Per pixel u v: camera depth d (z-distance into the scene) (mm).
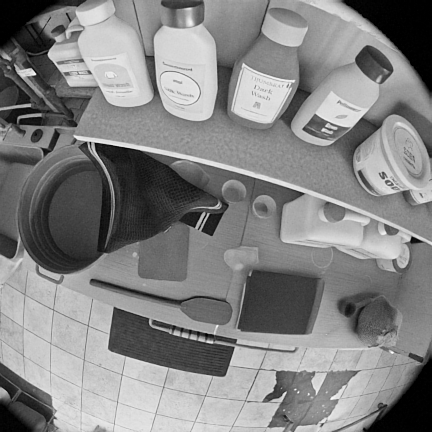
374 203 379
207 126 389
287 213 715
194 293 742
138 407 1489
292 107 397
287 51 197
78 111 1620
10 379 1462
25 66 365
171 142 385
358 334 681
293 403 1503
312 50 288
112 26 203
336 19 196
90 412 1465
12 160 1098
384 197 381
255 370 1539
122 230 592
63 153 637
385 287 744
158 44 225
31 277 1592
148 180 629
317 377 1525
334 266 753
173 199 617
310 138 370
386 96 299
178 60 241
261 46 207
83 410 1465
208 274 748
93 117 391
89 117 391
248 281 713
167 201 622
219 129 389
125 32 218
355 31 200
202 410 1495
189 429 1467
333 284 746
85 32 203
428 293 649
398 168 256
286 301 706
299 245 760
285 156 385
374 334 611
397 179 277
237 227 764
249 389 1520
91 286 739
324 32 235
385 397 1462
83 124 389
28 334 1536
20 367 1490
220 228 763
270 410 1492
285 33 168
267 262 753
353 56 255
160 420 1476
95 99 396
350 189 381
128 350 1543
